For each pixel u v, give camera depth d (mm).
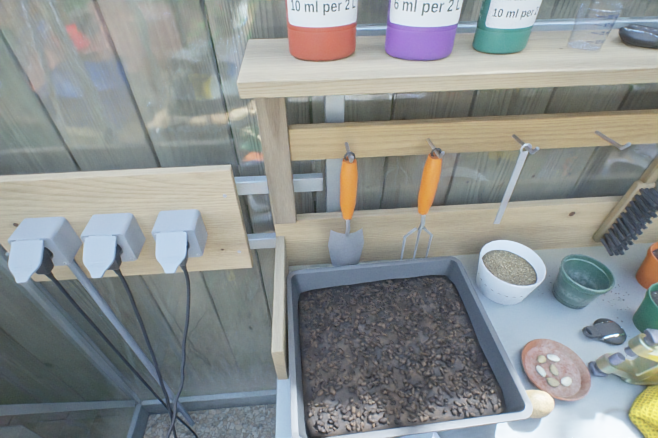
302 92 411
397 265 727
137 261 756
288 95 412
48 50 555
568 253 839
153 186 631
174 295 988
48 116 629
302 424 533
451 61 440
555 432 566
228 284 975
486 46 451
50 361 1169
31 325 1029
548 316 717
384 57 451
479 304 656
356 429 536
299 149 608
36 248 615
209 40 567
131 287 950
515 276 729
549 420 579
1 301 947
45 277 766
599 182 831
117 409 1399
